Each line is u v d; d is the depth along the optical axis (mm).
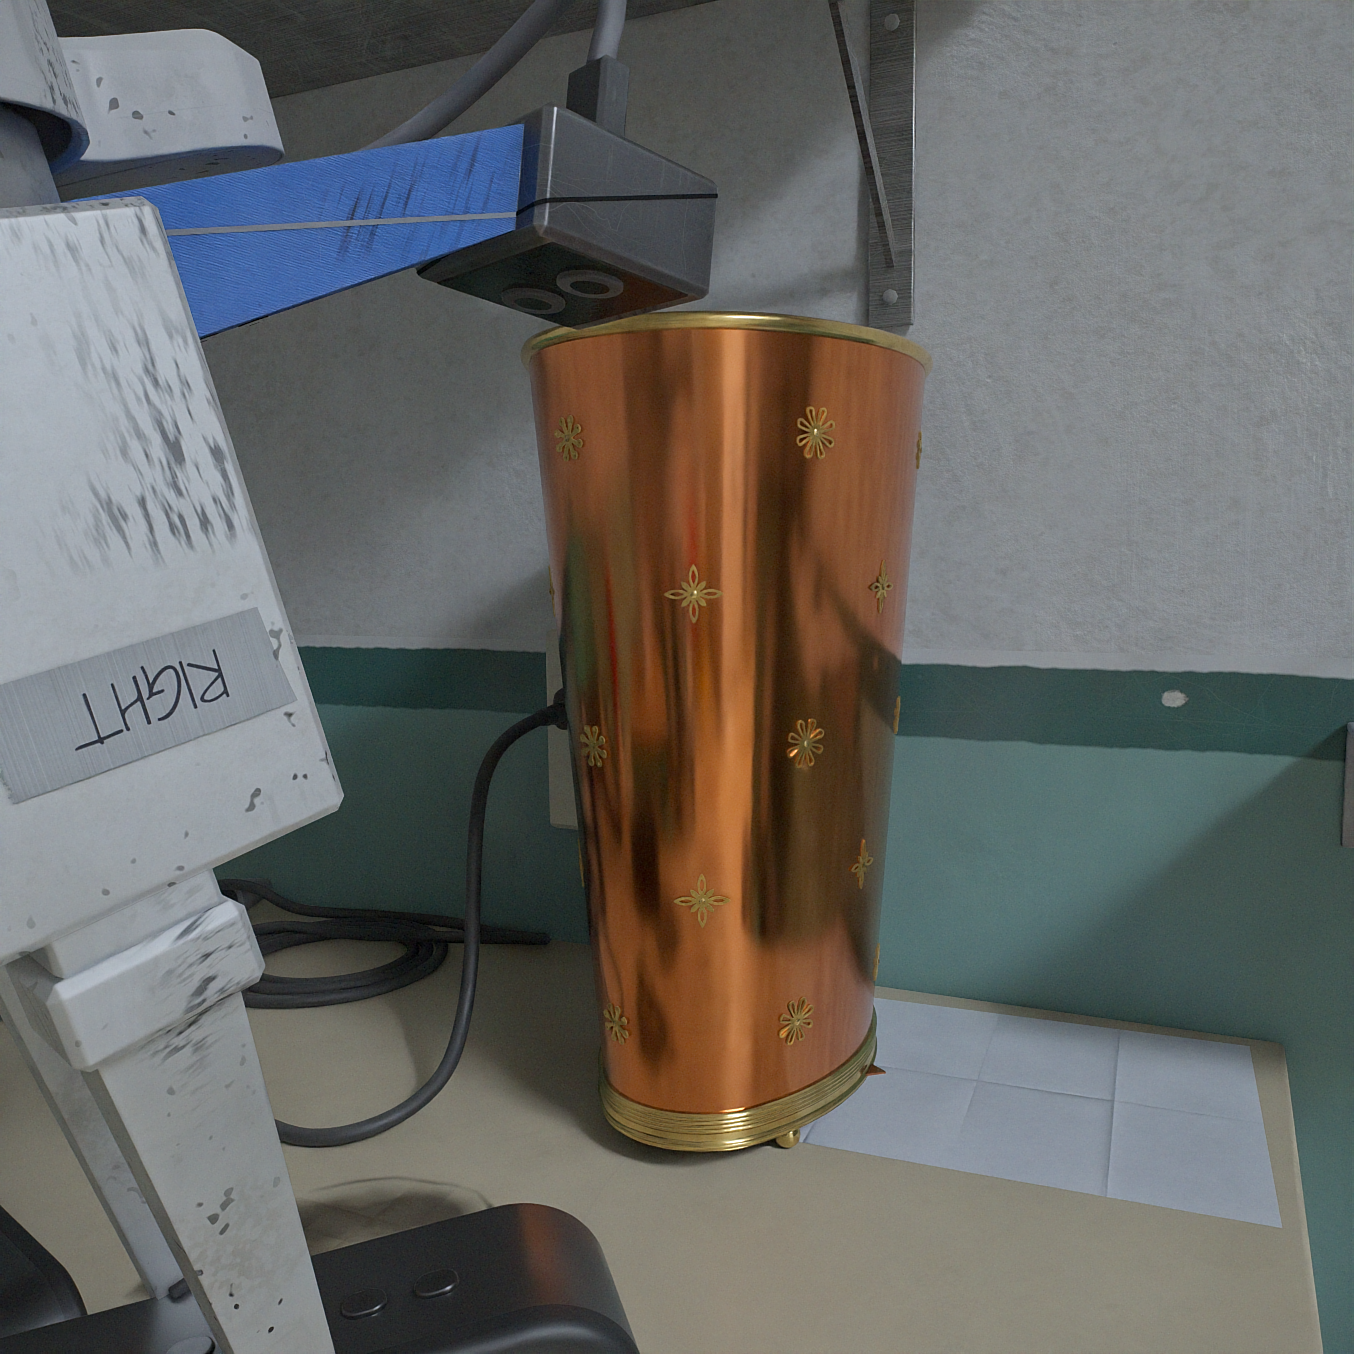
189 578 145
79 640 137
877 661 480
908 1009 630
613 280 220
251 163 207
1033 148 590
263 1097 163
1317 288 546
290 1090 543
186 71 187
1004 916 637
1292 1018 584
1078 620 605
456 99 246
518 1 643
